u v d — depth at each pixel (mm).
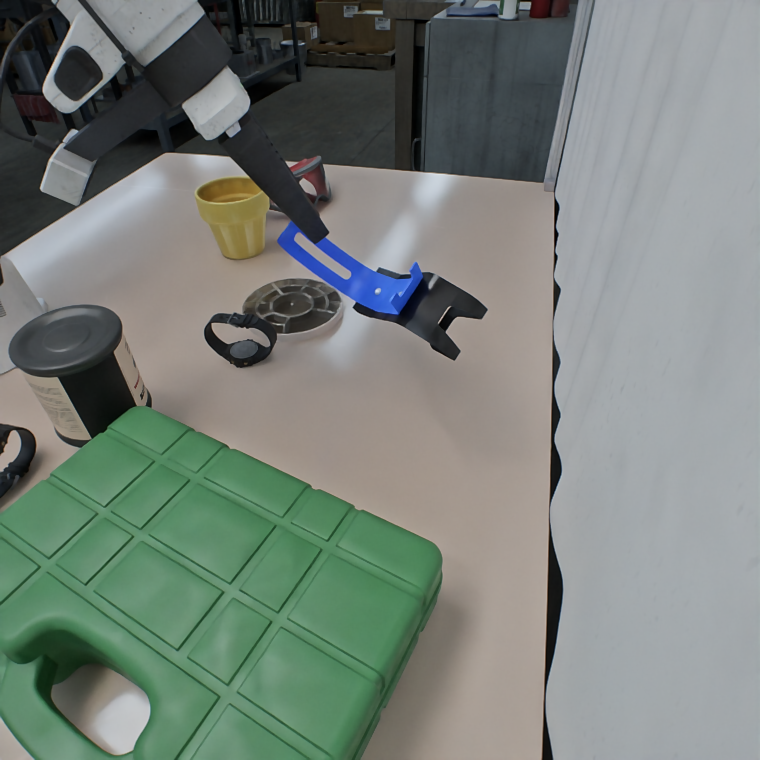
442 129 1722
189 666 292
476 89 1613
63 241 829
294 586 325
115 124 364
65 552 345
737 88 196
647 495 230
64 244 821
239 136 361
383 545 346
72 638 319
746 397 150
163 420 433
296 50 4503
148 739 263
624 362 297
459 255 775
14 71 5106
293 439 509
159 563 337
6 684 303
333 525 357
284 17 6530
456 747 318
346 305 680
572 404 454
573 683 281
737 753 124
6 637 301
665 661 184
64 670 338
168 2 310
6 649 300
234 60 3894
